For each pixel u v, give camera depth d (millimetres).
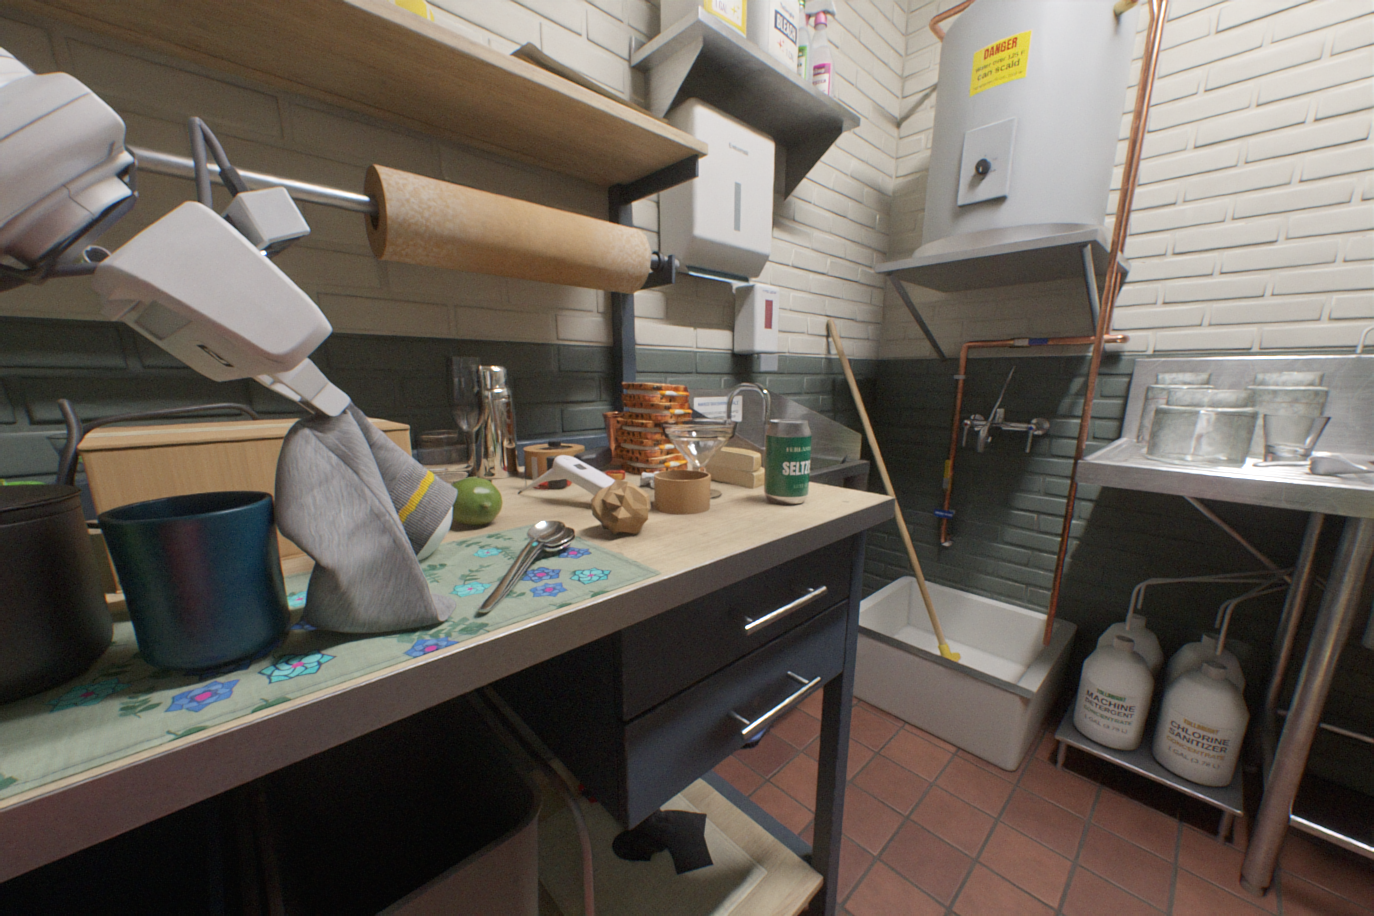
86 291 657
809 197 1640
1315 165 1253
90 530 616
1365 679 1318
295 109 766
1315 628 972
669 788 598
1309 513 1278
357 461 352
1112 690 1328
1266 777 1137
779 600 696
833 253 1779
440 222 718
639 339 1268
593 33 1061
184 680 313
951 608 2010
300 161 779
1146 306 1514
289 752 291
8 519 274
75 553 305
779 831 1075
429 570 491
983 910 1053
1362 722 1335
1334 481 943
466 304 980
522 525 642
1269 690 1367
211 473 470
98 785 240
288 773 747
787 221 1589
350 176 823
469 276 972
